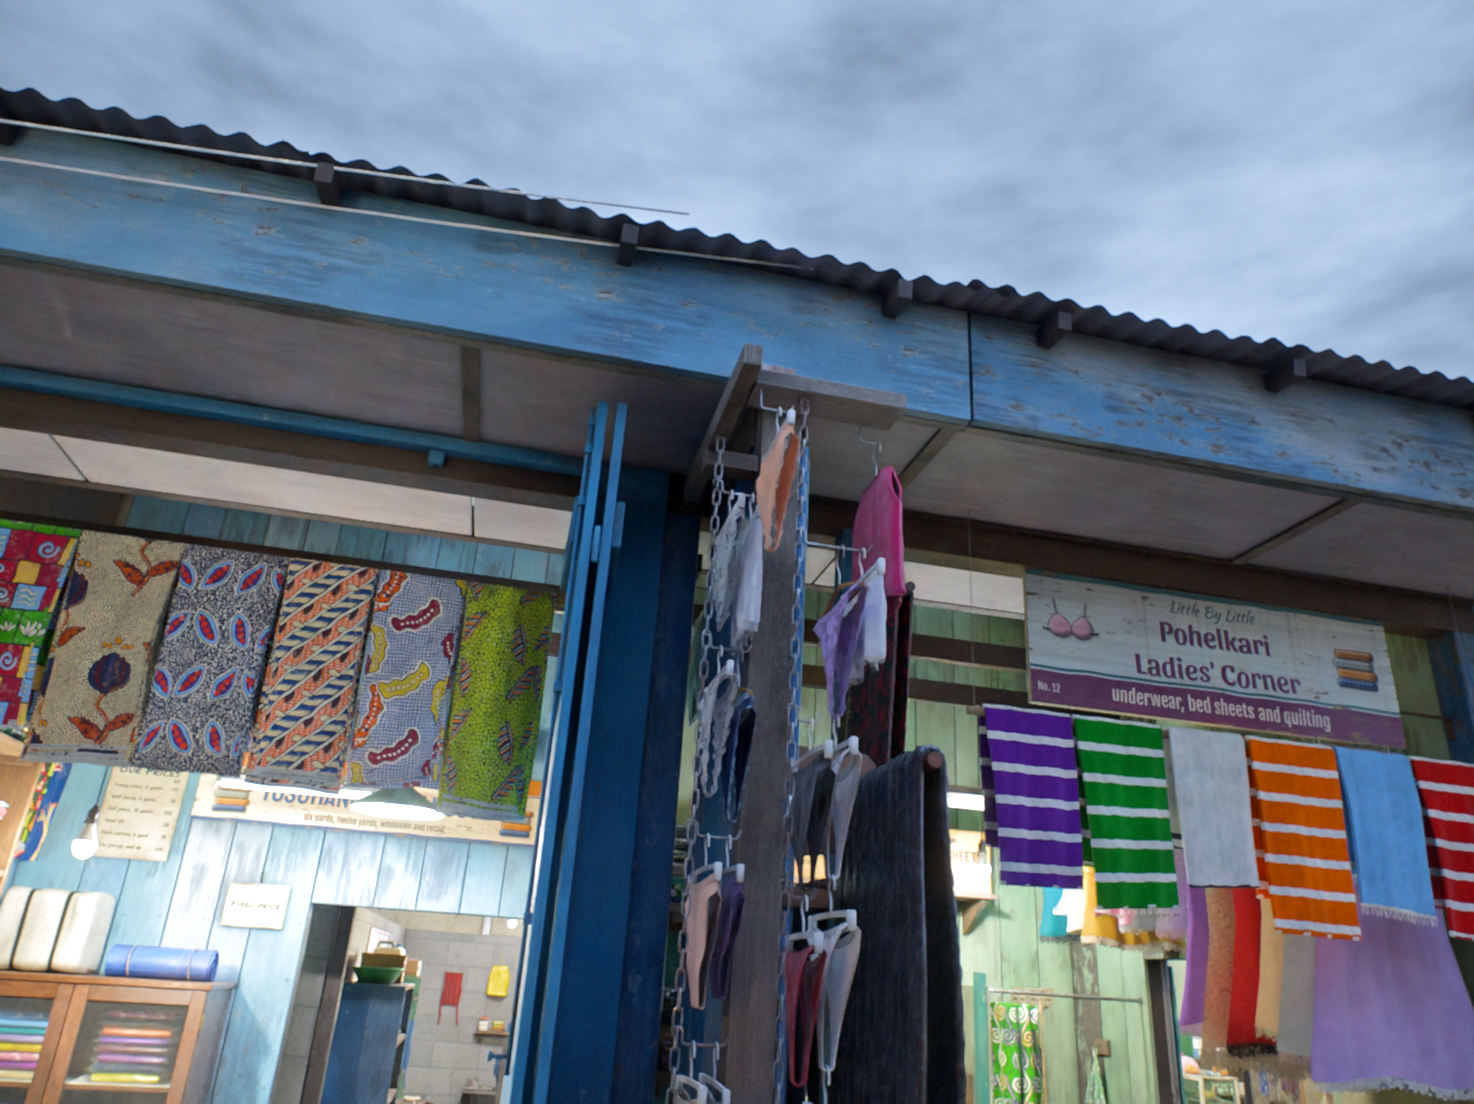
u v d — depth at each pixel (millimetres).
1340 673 3071
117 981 3761
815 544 1915
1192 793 2679
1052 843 2539
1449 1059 2815
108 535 2687
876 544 1966
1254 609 3085
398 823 4559
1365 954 2861
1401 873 2737
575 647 2060
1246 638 3040
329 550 4943
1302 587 3150
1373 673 3098
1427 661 3296
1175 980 12214
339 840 4493
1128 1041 4511
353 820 4522
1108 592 2990
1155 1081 4311
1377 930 2898
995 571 3008
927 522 2933
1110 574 3009
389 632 2759
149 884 4272
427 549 5053
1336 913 2653
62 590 2654
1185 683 2937
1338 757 2832
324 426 2586
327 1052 5320
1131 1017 4514
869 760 2206
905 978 1672
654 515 2706
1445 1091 2765
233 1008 4180
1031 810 2569
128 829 4319
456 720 2719
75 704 2528
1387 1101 3188
